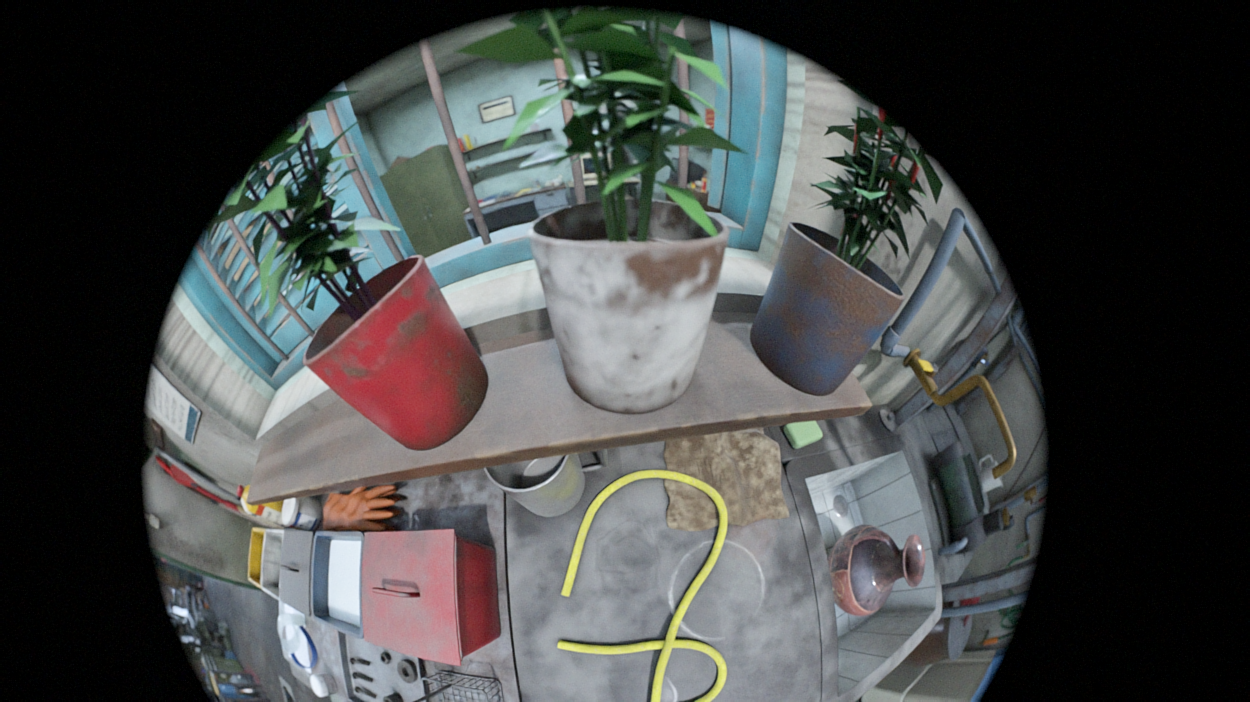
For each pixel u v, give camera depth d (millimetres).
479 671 330
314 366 84
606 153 63
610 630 312
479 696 309
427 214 1919
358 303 127
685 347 129
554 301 116
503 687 317
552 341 219
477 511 454
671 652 289
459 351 156
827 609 271
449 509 461
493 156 1664
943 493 286
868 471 478
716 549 332
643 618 315
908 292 135
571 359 151
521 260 264
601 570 349
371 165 100
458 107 816
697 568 335
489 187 2075
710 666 272
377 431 202
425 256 2456
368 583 269
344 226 59
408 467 180
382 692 293
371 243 195
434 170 1412
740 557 333
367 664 310
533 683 283
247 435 215
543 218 106
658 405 171
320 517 479
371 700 278
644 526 369
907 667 385
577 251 81
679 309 103
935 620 165
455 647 234
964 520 188
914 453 378
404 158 1133
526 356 215
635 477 391
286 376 277
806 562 311
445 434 177
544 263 97
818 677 223
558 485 295
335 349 83
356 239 64
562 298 109
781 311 144
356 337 87
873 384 341
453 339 148
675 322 109
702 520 362
